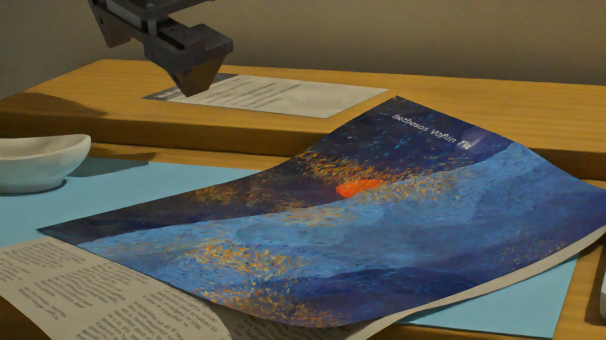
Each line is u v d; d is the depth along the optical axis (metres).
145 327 0.564
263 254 0.635
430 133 0.800
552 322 0.550
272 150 0.828
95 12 0.871
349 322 0.537
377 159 0.781
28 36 1.115
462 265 0.618
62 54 1.109
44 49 1.113
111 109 0.881
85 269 0.615
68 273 0.610
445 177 0.756
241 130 0.831
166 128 0.846
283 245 0.648
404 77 0.984
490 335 0.541
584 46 0.975
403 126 0.810
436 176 0.757
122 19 0.789
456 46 1.004
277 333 0.554
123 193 0.744
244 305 0.566
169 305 0.575
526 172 0.760
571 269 0.615
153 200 0.726
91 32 1.096
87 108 0.884
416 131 0.804
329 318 0.546
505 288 0.590
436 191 0.738
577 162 0.771
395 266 0.617
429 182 0.751
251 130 0.829
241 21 1.052
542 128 0.821
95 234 0.666
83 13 1.093
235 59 1.062
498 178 0.754
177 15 1.068
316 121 0.842
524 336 0.537
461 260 0.625
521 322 0.550
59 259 0.630
